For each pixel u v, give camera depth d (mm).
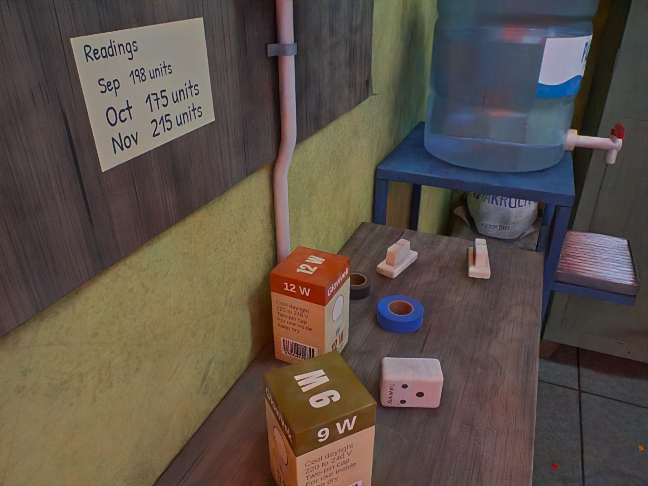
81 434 335
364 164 829
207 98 376
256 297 546
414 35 982
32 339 285
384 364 495
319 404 350
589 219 1428
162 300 392
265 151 478
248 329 542
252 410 496
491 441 463
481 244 710
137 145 317
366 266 741
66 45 257
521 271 728
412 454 450
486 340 591
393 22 833
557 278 926
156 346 395
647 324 1498
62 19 251
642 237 1391
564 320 1598
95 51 273
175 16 328
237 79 410
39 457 305
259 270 540
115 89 292
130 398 377
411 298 636
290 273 505
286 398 355
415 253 736
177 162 359
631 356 1567
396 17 844
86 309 319
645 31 1180
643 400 1558
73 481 336
